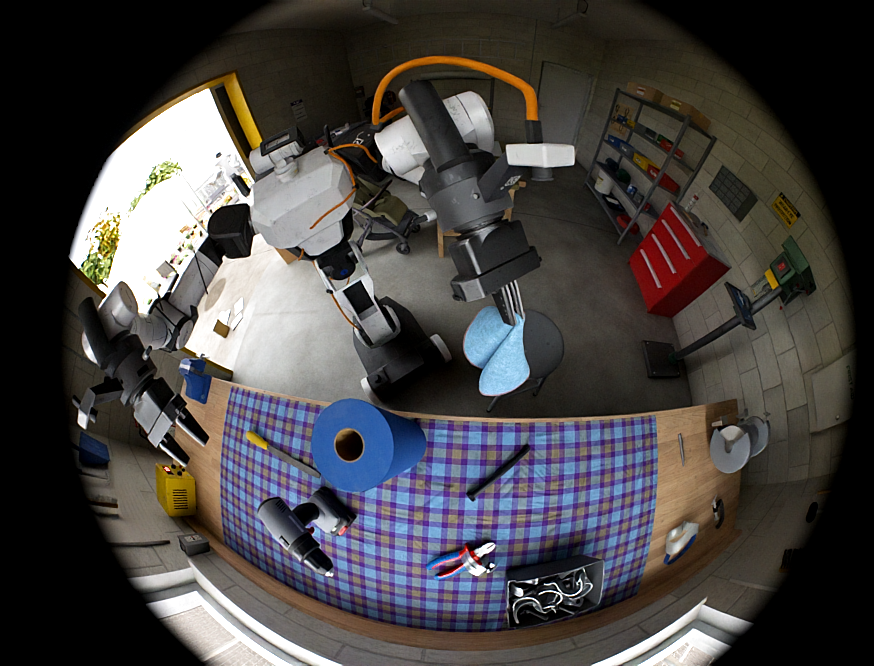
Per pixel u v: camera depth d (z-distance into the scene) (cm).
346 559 38.1
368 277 77.6
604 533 39.9
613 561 35.6
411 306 171.5
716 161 54.2
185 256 240.9
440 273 184.0
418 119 12.0
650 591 26.3
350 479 23.4
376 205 154.4
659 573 29.4
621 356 154.9
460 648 23.0
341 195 41.0
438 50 138.2
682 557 29.5
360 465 24.1
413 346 140.3
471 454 50.2
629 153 142.8
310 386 147.2
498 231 21.2
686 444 46.8
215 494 39.1
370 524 42.9
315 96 132.2
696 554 27.8
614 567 34.6
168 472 27.3
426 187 18.9
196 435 15.7
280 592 26.6
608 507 42.8
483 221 20.1
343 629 23.3
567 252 197.0
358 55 122.7
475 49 135.5
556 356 89.3
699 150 66.1
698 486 40.0
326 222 45.4
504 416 140.2
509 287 26.1
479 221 20.1
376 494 46.1
